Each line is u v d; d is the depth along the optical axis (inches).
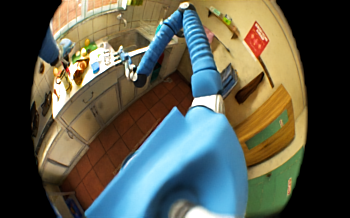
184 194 4.80
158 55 16.36
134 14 33.80
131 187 5.28
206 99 11.39
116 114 44.83
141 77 17.03
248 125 50.35
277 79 24.35
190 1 43.27
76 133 21.93
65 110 13.55
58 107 10.55
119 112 46.52
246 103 53.47
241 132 55.17
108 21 25.19
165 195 4.42
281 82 21.45
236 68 49.08
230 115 68.70
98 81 22.92
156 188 3.92
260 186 29.13
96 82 22.31
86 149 31.76
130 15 32.49
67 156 18.75
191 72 77.03
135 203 3.88
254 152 43.76
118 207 4.19
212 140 5.00
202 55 11.26
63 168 15.43
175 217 3.29
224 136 5.51
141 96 60.85
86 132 28.43
